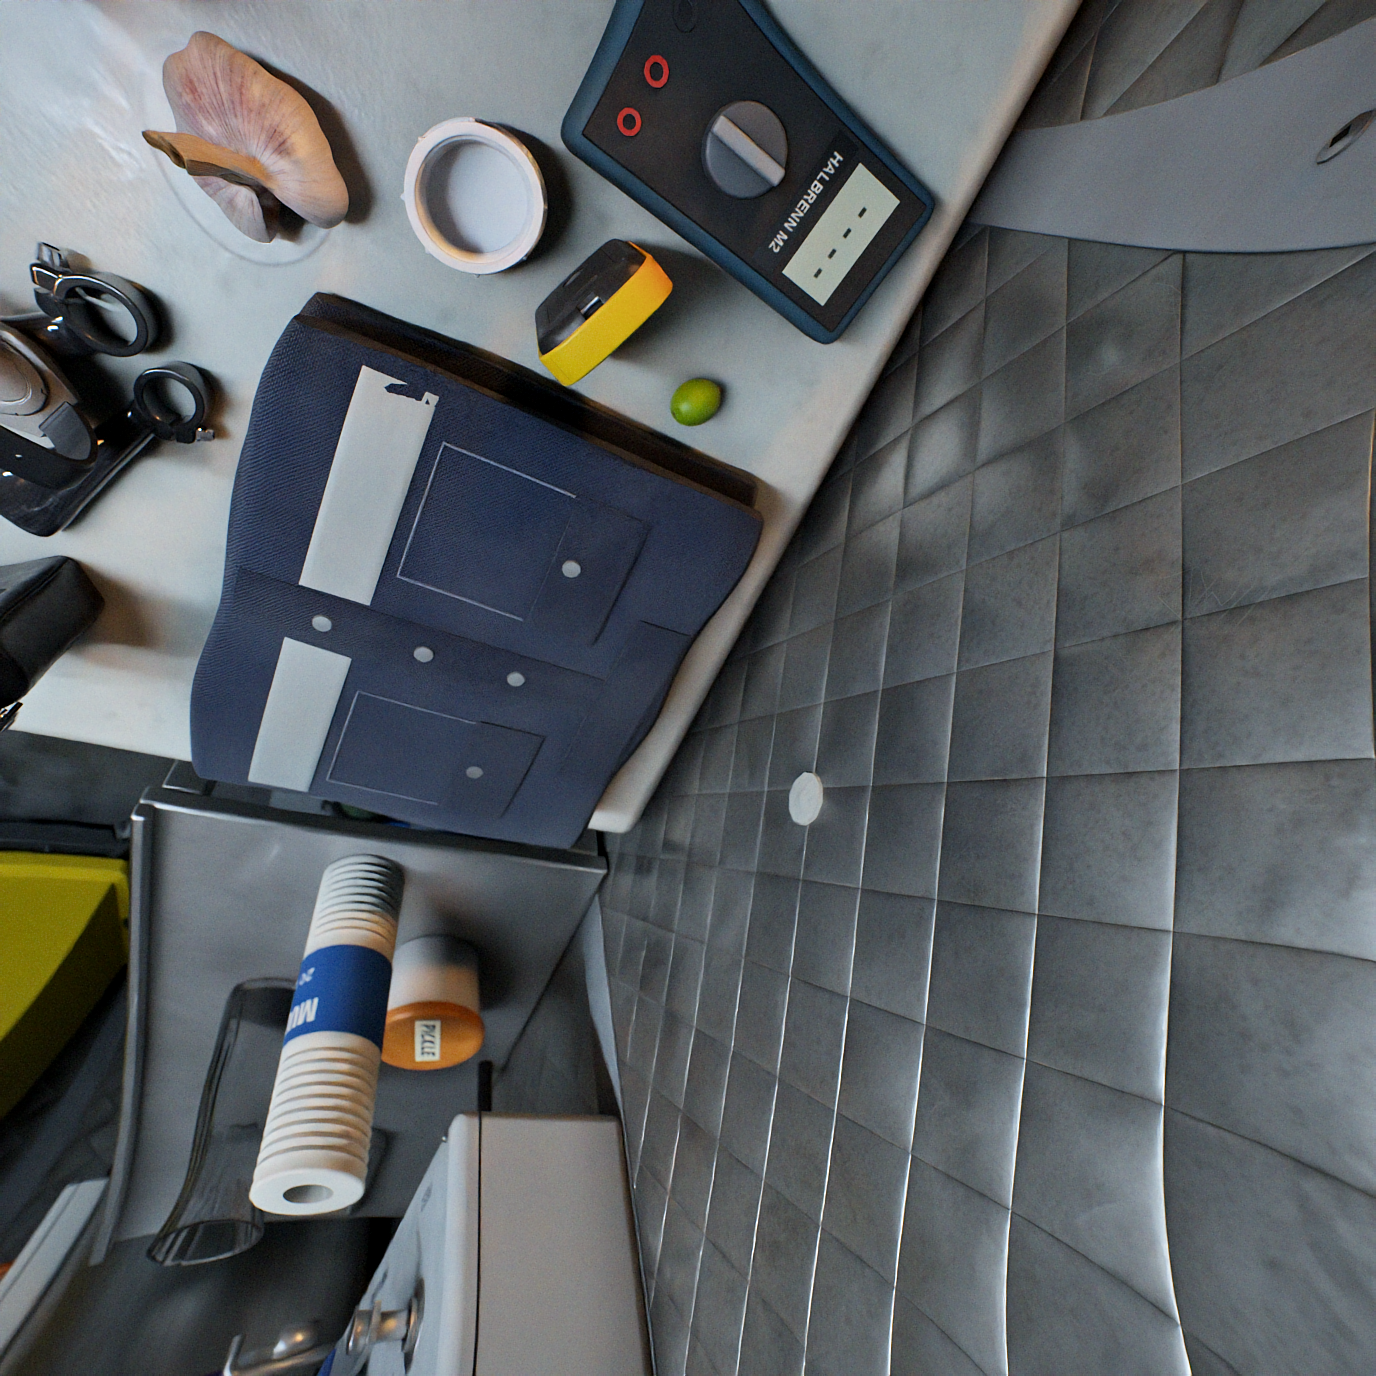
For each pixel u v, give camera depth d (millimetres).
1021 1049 260
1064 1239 229
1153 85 310
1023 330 344
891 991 325
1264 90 266
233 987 689
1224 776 219
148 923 617
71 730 468
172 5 299
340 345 317
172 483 392
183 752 493
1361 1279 178
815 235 343
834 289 359
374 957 549
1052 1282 230
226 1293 1004
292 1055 480
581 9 309
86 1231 1099
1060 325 322
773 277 351
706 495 384
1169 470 258
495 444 350
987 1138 263
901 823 344
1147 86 313
